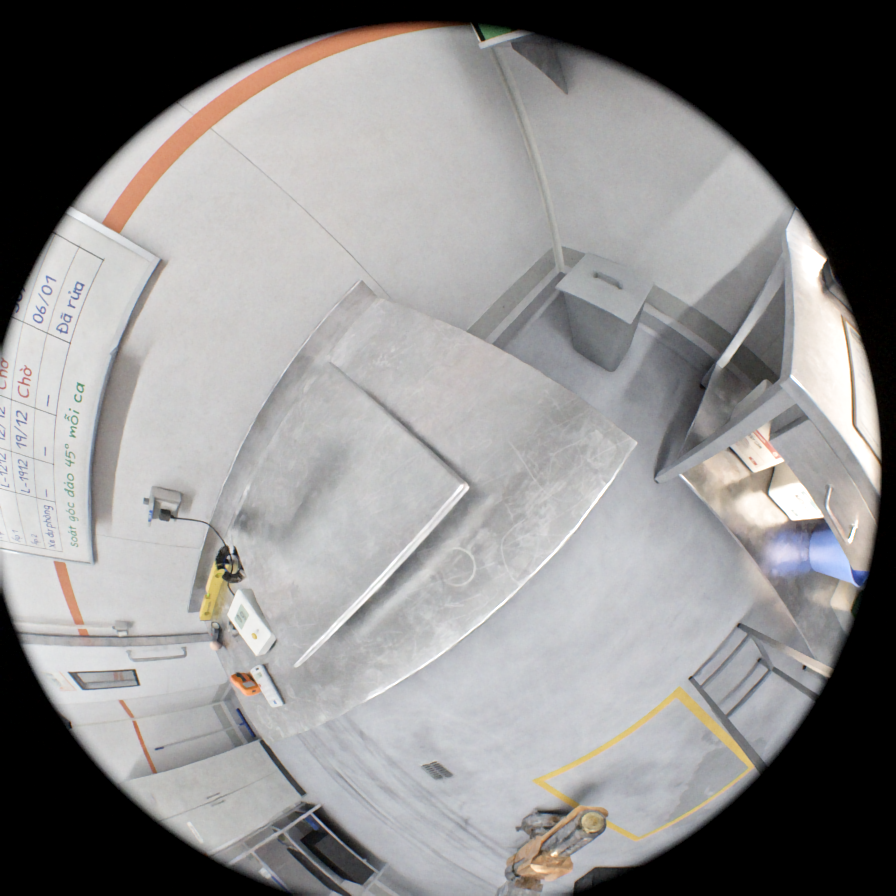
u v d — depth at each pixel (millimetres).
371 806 911
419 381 497
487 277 906
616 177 372
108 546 398
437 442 454
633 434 970
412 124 281
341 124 216
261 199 286
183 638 840
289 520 468
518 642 994
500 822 580
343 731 1211
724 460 581
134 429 383
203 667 1071
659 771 369
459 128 329
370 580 367
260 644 507
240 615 527
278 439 539
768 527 418
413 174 429
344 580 386
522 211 715
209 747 1091
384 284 686
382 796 926
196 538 725
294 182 297
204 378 493
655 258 582
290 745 1378
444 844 575
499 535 380
